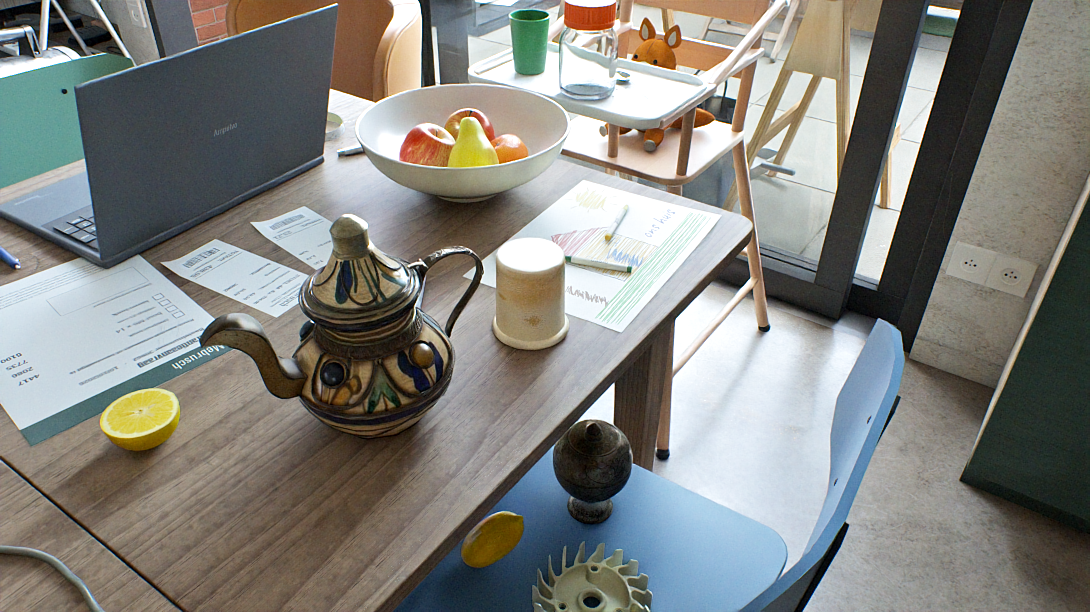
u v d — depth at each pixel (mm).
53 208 1060
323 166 1199
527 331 839
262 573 624
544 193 1136
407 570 627
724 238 1040
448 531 658
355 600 605
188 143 960
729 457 1757
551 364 831
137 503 679
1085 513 1505
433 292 935
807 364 2017
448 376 722
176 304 911
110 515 668
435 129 1109
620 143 1693
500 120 1212
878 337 805
